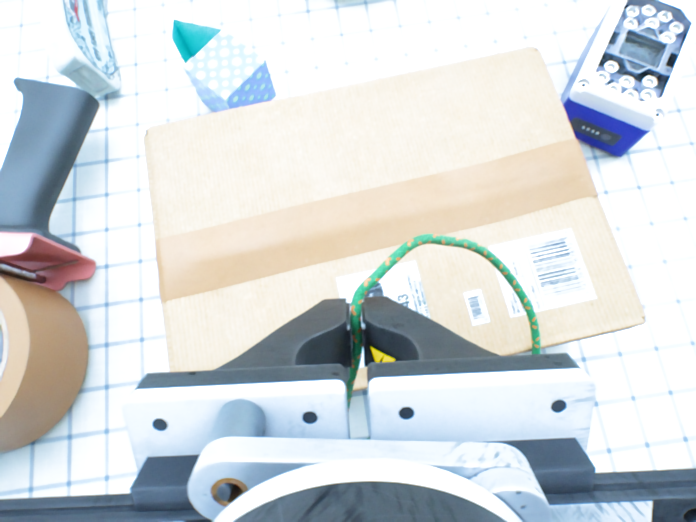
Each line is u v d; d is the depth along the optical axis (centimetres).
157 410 8.8
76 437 27.0
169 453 9.1
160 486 8.4
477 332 20.0
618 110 26.9
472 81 23.4
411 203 21.5
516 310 20.2
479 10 34.2
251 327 20.4
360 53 33.6
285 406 8.7
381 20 34.3
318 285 20.9
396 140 22.6
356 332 15.5
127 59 34.1
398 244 21.2
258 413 8.6
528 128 22.5
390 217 21.3
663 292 28.2
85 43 30.5
